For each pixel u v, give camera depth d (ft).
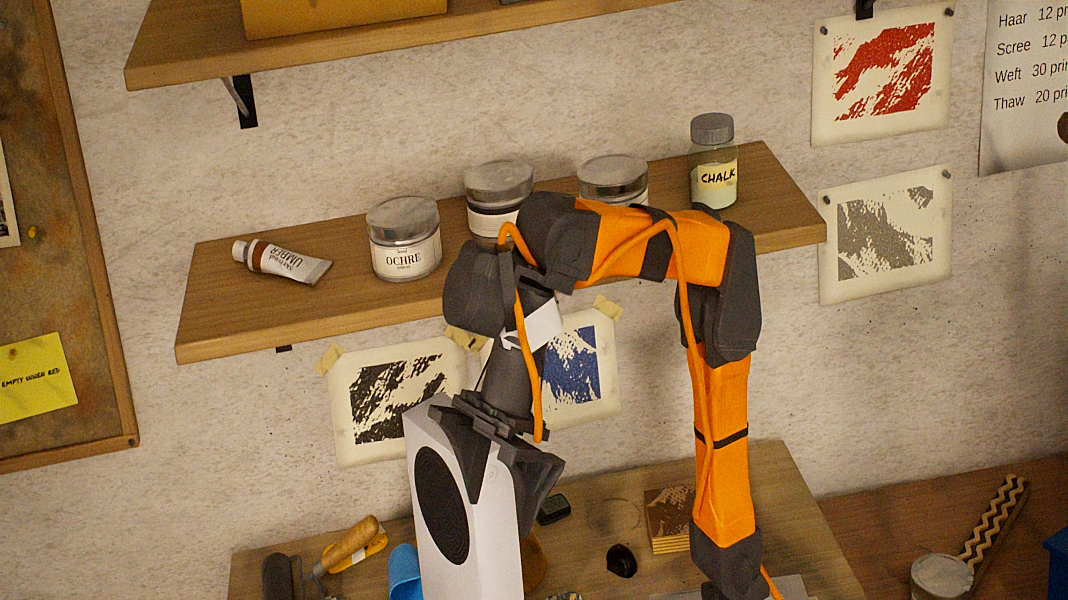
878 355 6.677
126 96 5.681
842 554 5.889
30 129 5.621
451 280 4.343
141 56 4.901
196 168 5.826
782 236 5.383
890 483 6.938
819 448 6.803
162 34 5.114
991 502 6.533
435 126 5.930
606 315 6.363
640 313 6.394
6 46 5.501
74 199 5.744
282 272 5.483
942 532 6.518
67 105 5.594
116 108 5.691
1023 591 6.127
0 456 6.072
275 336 5.180
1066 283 6.706
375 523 5.956
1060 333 6.796
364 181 5.962
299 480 6.398
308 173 5.910
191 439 6.240
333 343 6.186
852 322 6.592
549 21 4.976
